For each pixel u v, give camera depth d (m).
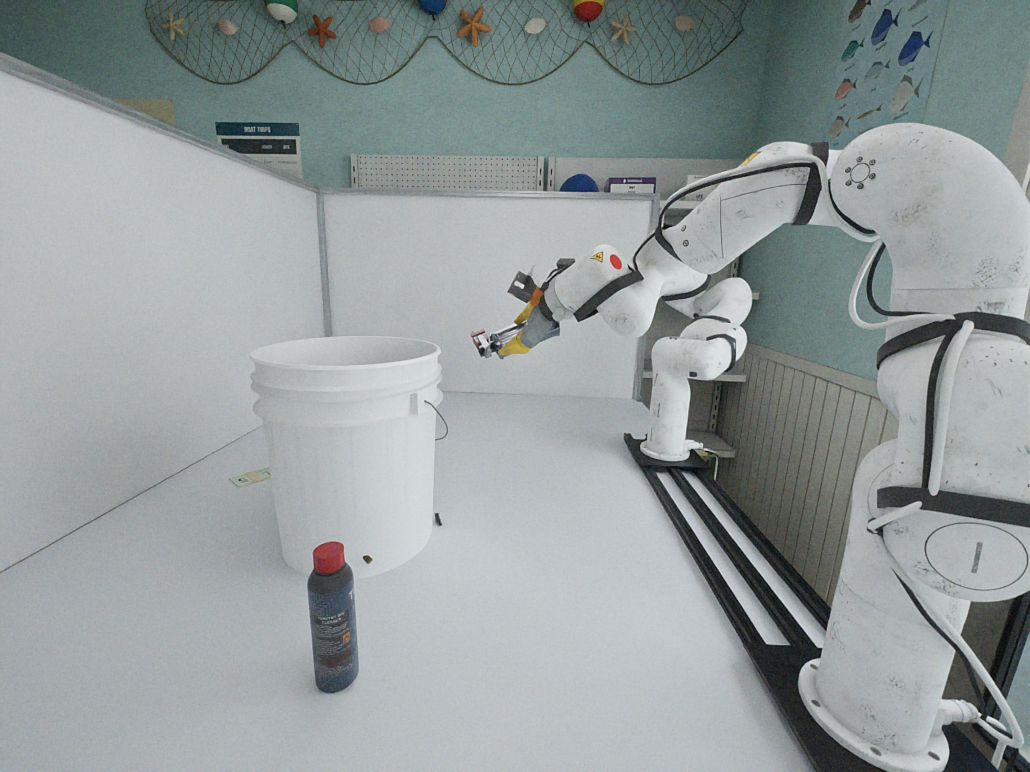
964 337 0.316
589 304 0.695
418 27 1.982
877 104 1.274
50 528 0.769
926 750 0.432
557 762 0.446
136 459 0.936
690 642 0.598
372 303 1.771
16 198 0.700
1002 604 0.962
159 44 2.065
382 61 2.021
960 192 0.335
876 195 0.373
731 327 1.079
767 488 1.774
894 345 0.386
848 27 1.407
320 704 0.499
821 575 1.435
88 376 0.826
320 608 0.485
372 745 0.458
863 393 1.288
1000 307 0.346
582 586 0.701
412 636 0.596
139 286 0.927
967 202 0.334
